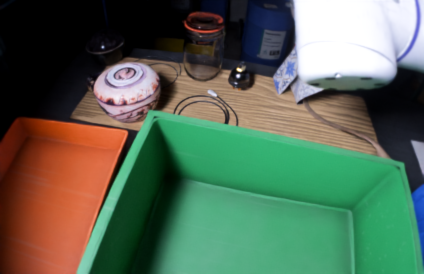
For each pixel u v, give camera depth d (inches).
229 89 25.84
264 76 27.76
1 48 55.59
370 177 13.90
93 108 23.05
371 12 6.76
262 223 16.69
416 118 26.12
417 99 86.49
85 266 8.62
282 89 25.02
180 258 14.87
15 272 12.99
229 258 15.07
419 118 26.21
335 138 22.66
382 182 13.91
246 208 17.33
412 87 90.39
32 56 55.66
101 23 45.16
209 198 17.65
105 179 18.36
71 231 15.53
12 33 50.84
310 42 8.03
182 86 25.68
